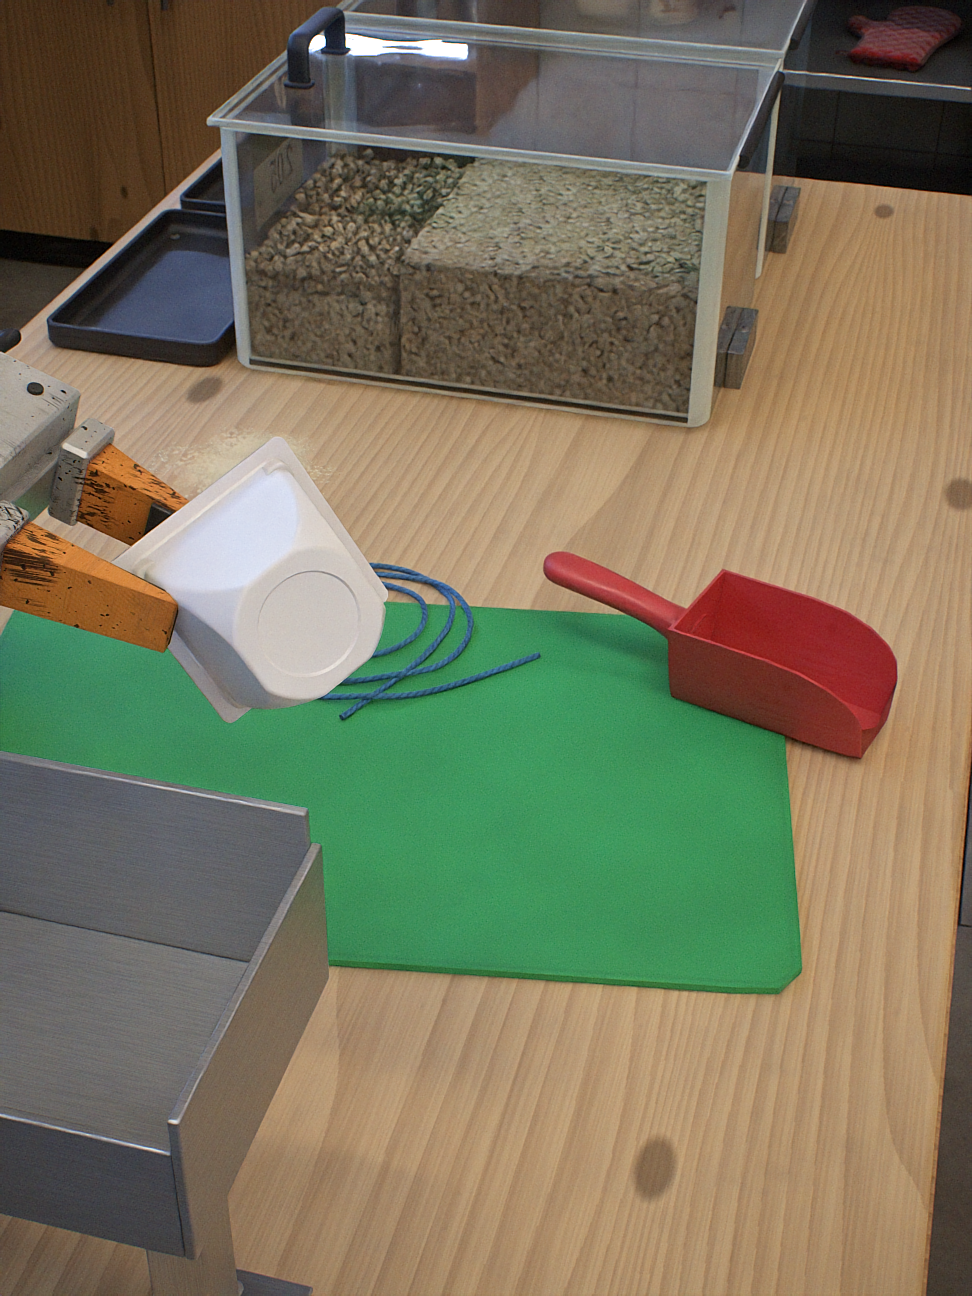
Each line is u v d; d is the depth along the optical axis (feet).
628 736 3.320
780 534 3.919
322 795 3.178
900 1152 2.577
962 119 11.488
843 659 3.378
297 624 2.053
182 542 2.137
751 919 2.935
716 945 2.887
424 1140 2.588
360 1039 2.741
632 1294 2.386
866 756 3.303
